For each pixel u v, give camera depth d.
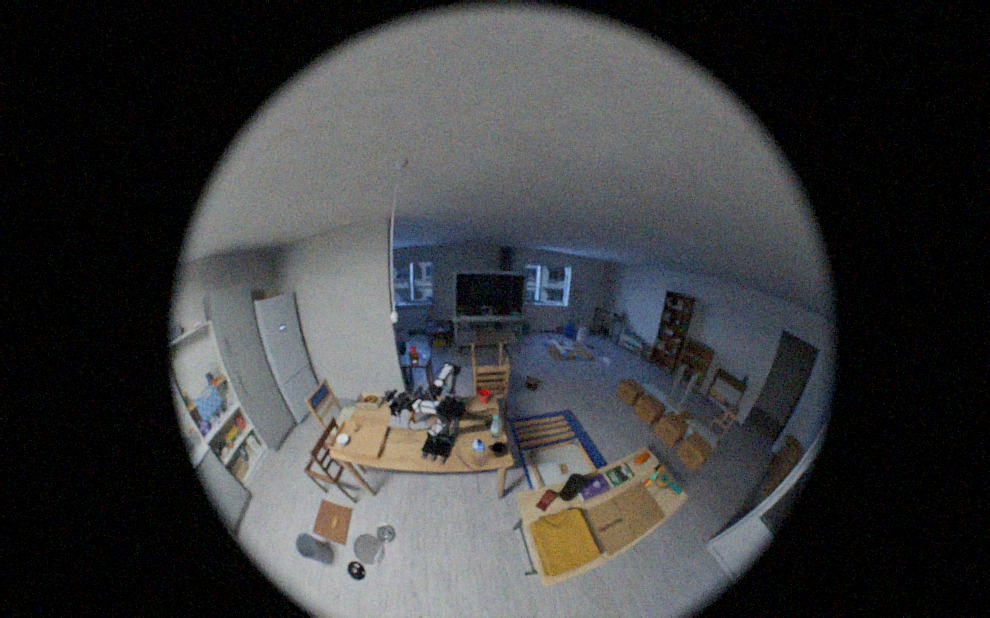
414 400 1.075
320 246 1.524
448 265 5.061
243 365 0.658
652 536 0.705
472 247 5.010
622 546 0.439
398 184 0.945
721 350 2.230
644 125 0.257
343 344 2.071
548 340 5.438
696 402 2.420
